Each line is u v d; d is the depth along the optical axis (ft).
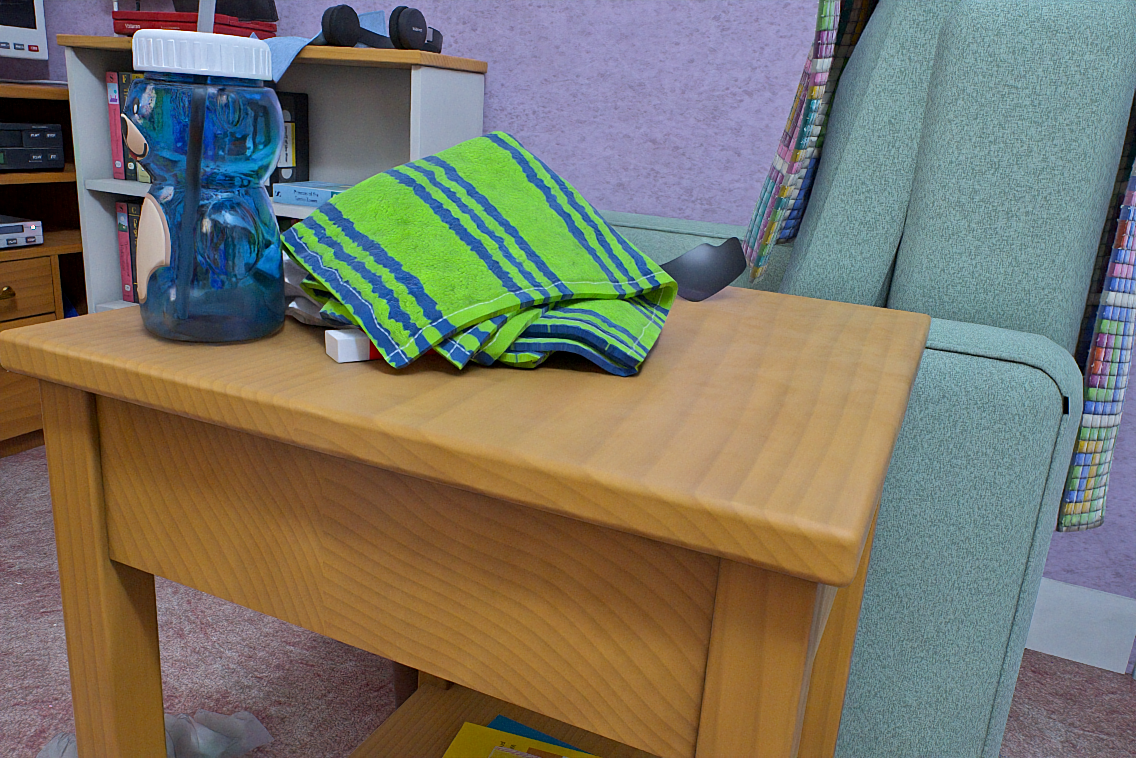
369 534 1.326
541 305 1.514
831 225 2.703
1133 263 2.417
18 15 5.932
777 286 4.215
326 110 5.466
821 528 0.977
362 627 1.377
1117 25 2.239
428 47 5.025
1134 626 4.293
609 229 1.733
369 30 4.968
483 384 1.387
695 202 4.728
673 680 1.164
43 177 5.699
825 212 2.711
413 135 4.531
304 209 4.946
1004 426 2.296
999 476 2.327
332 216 1.616
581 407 1.311
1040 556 2.395
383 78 5.247
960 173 2.452
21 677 3.775
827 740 2.409
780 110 4.442
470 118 4.927
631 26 4.654
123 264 5.899
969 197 2.457
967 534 2.392
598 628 1.194
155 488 1.503
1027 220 2.411
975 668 2.474
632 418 1.279
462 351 1.410
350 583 1.366
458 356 1.407
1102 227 2.430
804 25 4.305
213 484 1.442
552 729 2.796
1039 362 2.264
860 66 2.663
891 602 2.519
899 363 1.694
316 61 4.954
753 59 4.439
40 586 4.455
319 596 1.400
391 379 1.379
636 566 1.147
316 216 1.624
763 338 1.817
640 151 4.789
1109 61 2.258
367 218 1.591
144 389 1.371
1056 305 2.436
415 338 1.396
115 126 5.641
